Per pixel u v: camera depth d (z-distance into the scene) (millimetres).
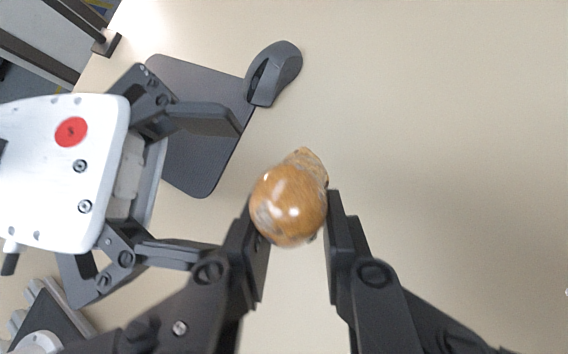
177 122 145
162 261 125
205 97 379
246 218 87
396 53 296
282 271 289
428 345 50
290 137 321
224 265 70
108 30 493
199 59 406
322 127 309
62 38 968
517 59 252
